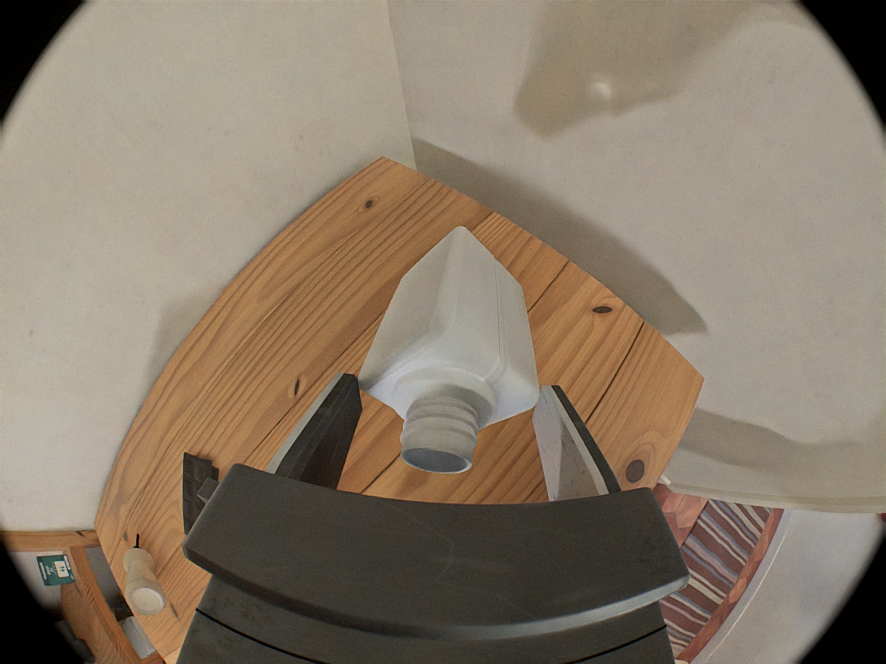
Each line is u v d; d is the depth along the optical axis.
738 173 0.137
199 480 0.232
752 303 0.205
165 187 0.204
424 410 0.090
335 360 0.303
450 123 0.389
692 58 0.092
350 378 0.102
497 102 0.297
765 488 0.296
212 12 0.088
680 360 0.266
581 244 0.408
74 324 0.152
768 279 0.168
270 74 0.211
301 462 0.060
